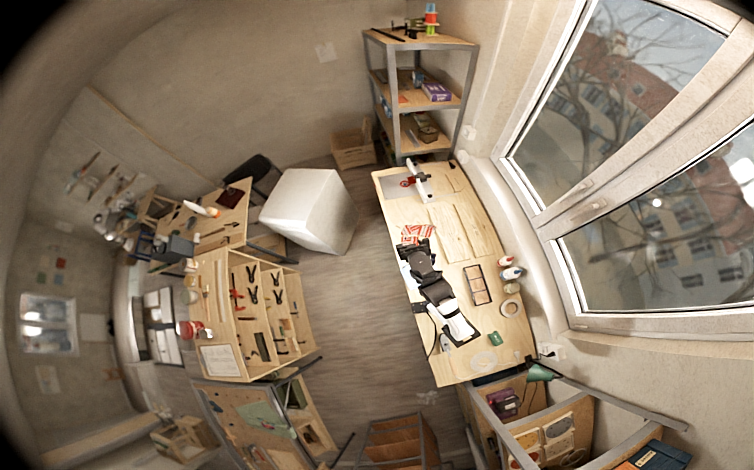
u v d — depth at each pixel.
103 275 1.802
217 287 0.892
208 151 1.606
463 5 0.317
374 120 1.998
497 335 0.959
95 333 1.181
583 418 0.428
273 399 0.811
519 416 0.780
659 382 0.226
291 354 1.356
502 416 0.749
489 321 1.021
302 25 0.627
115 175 0.974
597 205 0.486
